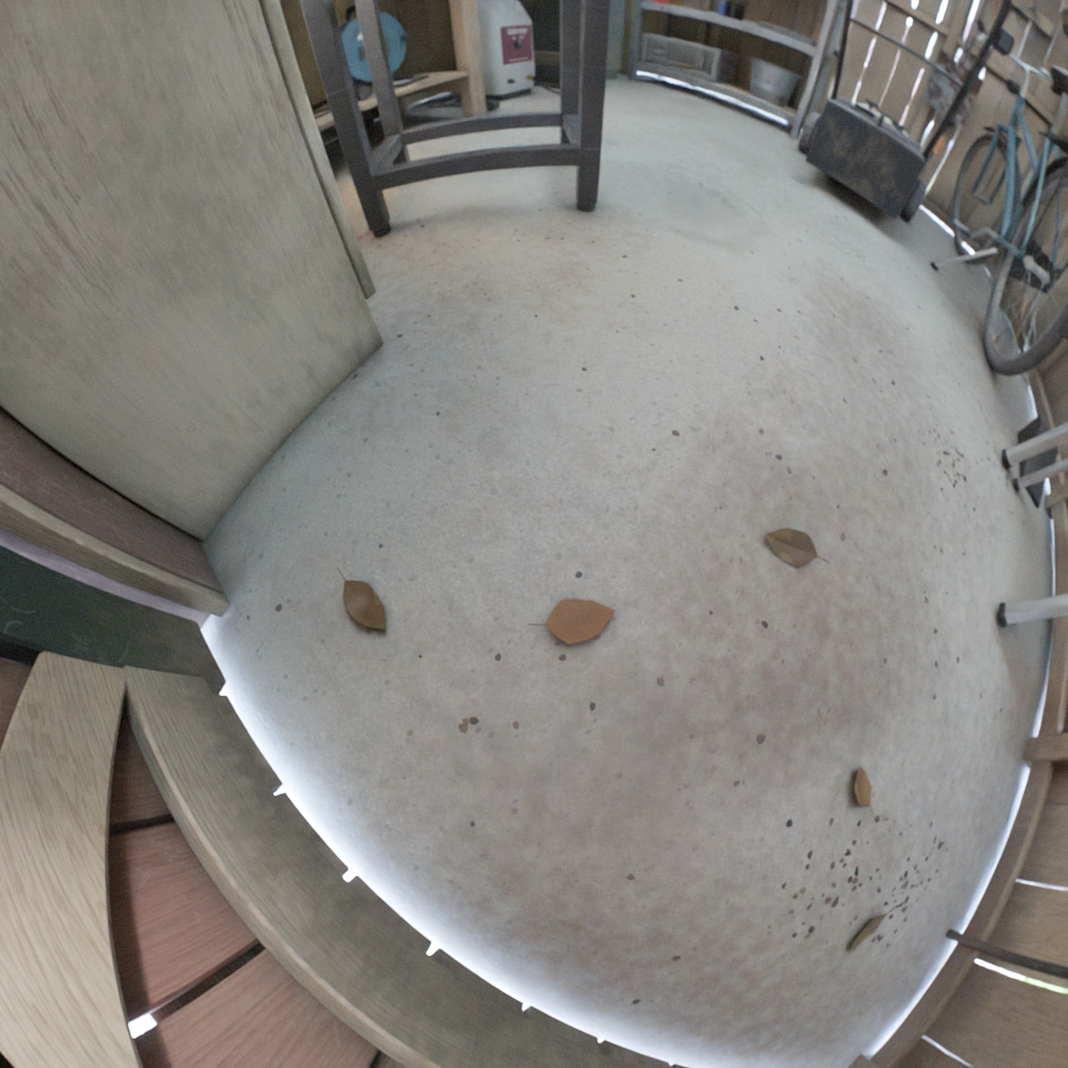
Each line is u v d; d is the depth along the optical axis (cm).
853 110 56.6
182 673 25.2
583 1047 15.6
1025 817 17.2
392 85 51.2
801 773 31.5
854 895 24.4
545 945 26.3
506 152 51.9
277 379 40.2
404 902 27.9
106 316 17.0
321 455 45.8
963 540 39.7
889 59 50.3
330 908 18.2
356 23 48.9
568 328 52.0
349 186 78.3
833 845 27.7
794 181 82.1
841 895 24.9
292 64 15.5
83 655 14.2
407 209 68.5
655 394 47.8
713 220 65.6
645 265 57.9
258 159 20.8
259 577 40.2
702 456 44.6
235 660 36.6
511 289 55.5
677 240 61.5
